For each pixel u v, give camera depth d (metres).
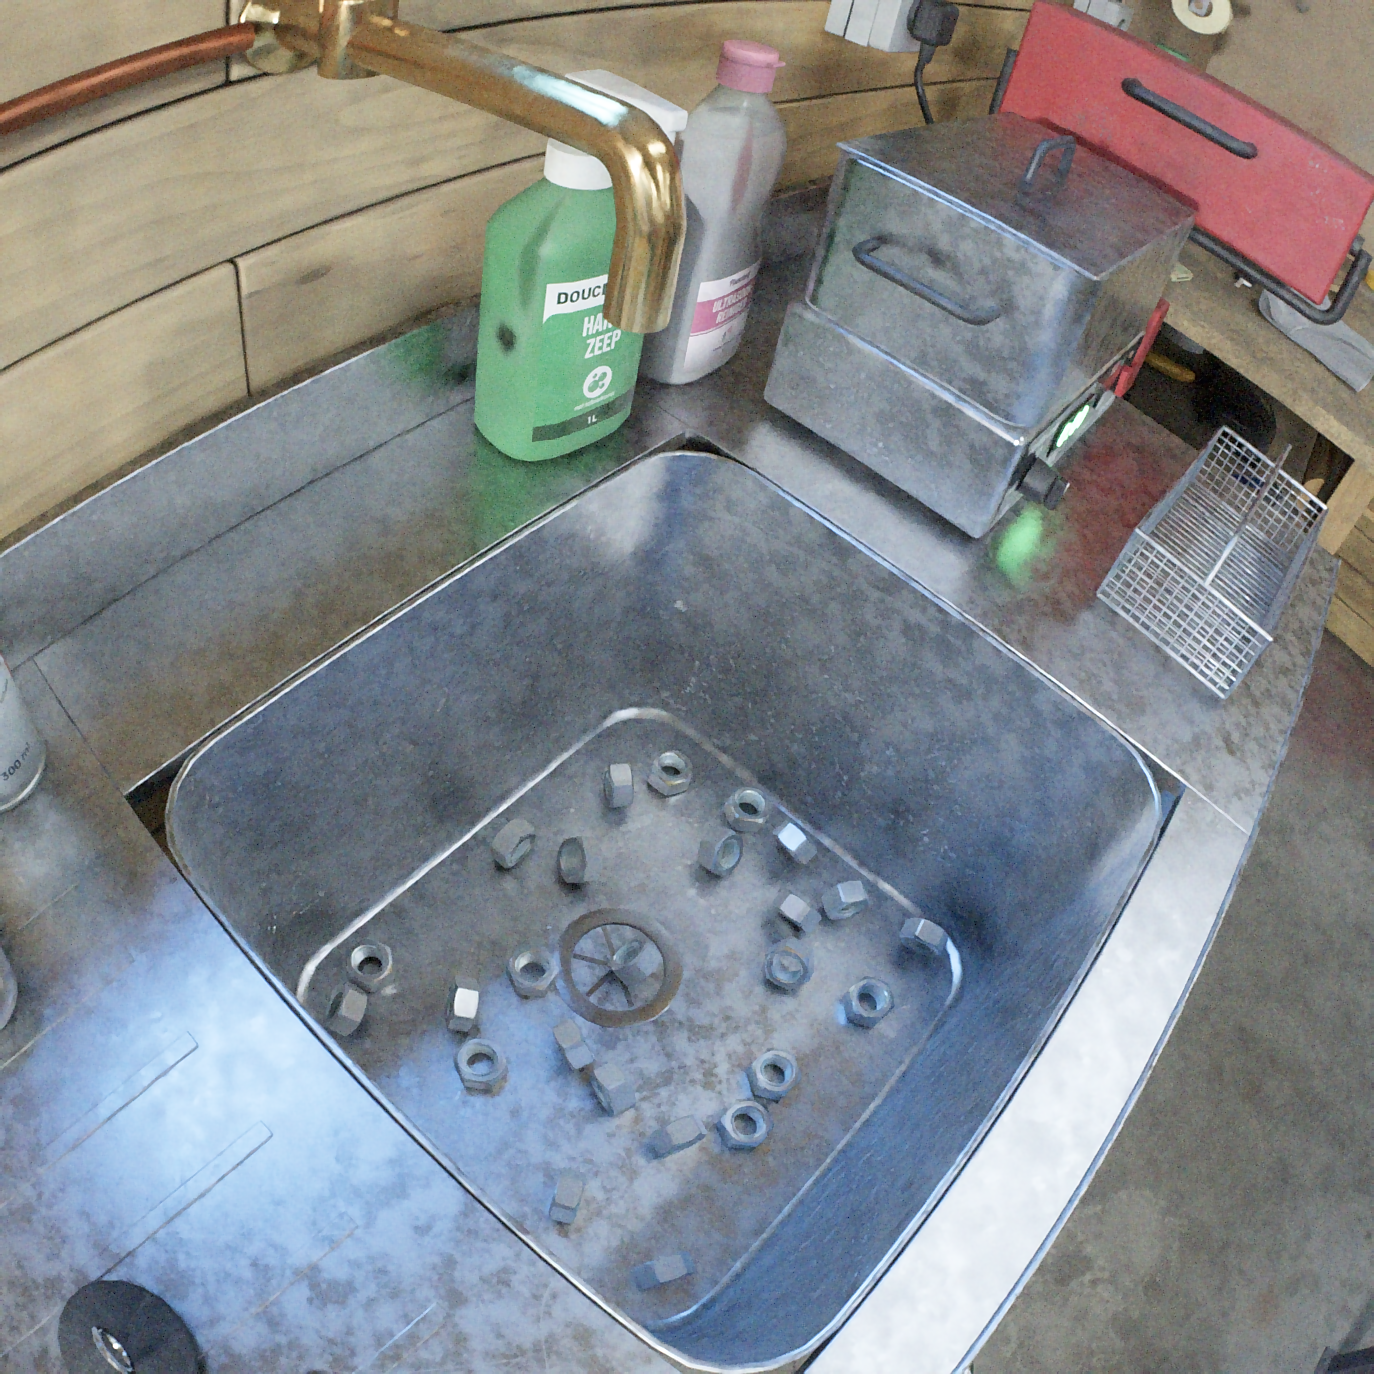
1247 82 1.518
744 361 0.677
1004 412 0.519
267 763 0.465
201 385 0.451
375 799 0.566
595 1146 0.560
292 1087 0.335
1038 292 0.462
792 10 0.600
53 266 0.335
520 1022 0.603
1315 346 1.104
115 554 0.443
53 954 0.343
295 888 0.547
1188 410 1.669
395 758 0.559
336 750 0.508
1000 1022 0.488
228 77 0.345
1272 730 0.542
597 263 0.479
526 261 0.465
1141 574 0.545
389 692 0.518
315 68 0.375
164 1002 0.344
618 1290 0.503
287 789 0.490
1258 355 1.035
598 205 0.466
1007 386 0.508
